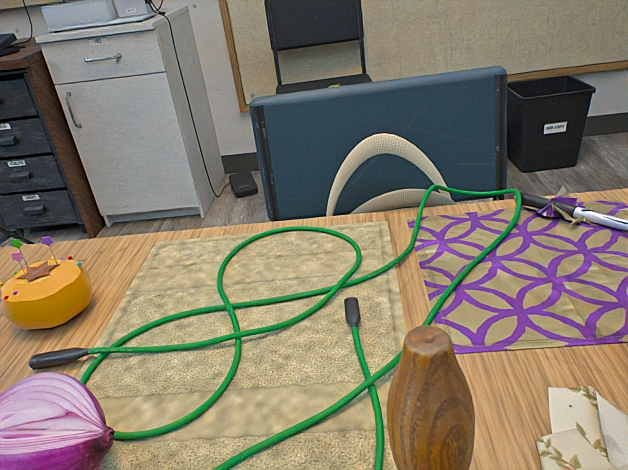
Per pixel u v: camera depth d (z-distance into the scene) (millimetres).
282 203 894
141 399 362
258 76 2524
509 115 2386
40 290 431
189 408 349
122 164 2244
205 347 400
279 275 473
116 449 327
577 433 299
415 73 2492
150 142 2193
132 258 541
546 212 508
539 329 378
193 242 547
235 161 2764
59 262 459
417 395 147
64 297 438
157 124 2155
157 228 2339
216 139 2695
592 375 337
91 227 2310
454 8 2353
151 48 2014
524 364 352
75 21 2027
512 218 502
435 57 2455
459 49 2435
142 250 554
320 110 838
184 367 384
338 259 484
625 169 2277
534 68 2464
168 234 578
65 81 2086
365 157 711
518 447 299
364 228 528
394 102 833
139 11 2048
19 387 302
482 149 861
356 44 2439
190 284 479
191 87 2357
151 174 2262
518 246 472
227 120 2664
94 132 2181
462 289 428
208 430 331
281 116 841
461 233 503
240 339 398
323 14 2267
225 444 320
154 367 388
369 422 321
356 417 326
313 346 386
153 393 365
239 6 2380
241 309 436
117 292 489
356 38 2308
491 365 355
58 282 440
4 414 298
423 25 2391
